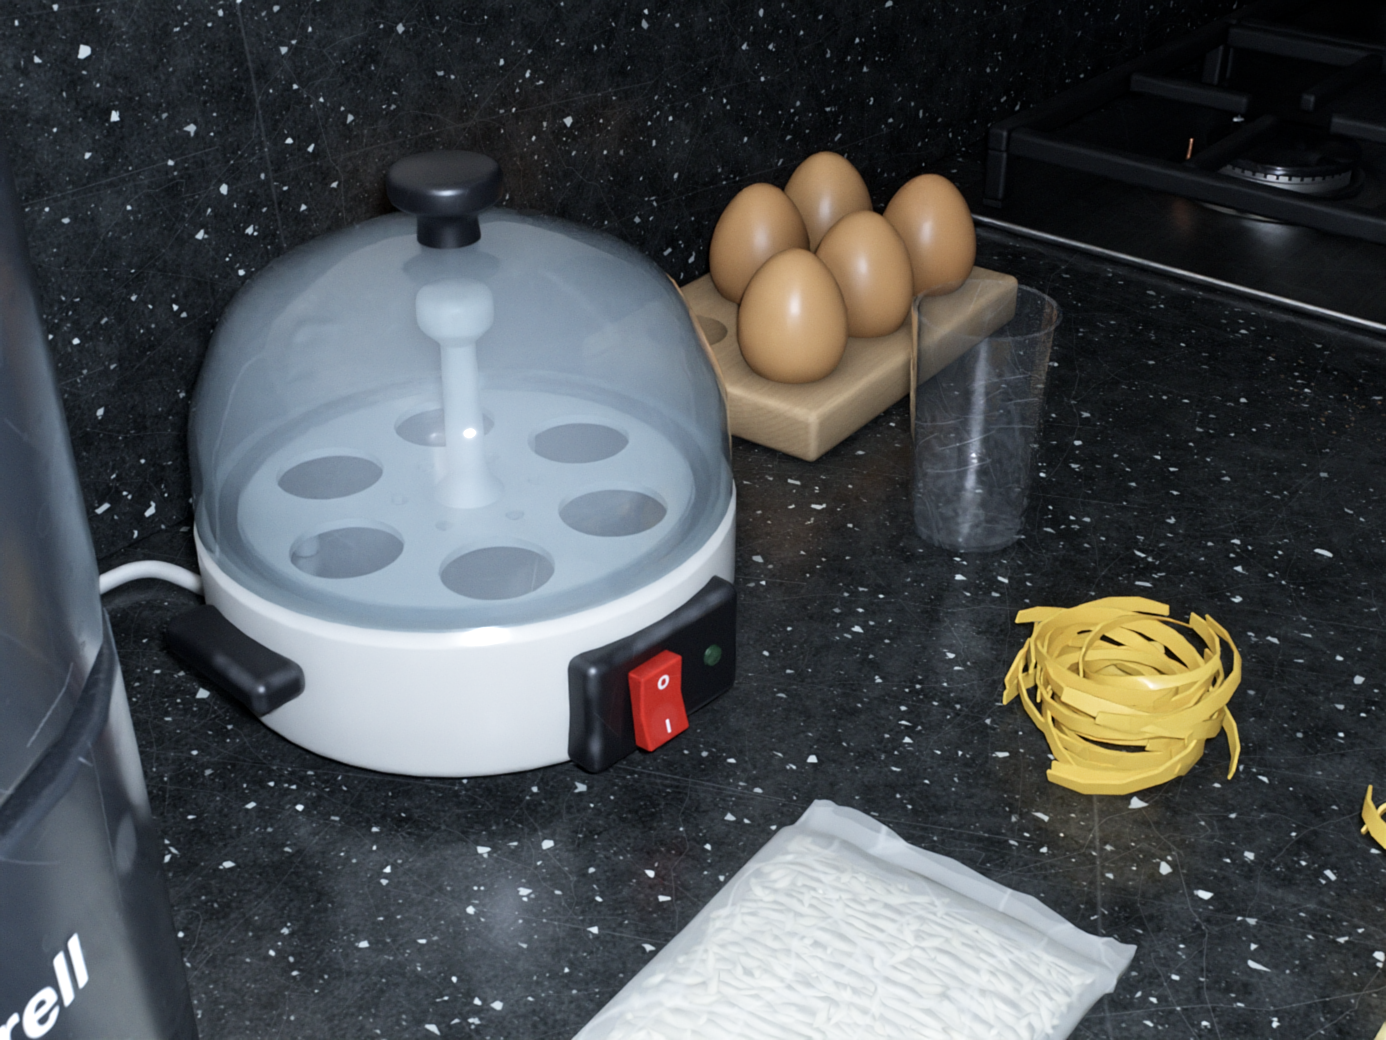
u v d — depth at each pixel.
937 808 0.481
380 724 0.463
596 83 0.707
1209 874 0.458
